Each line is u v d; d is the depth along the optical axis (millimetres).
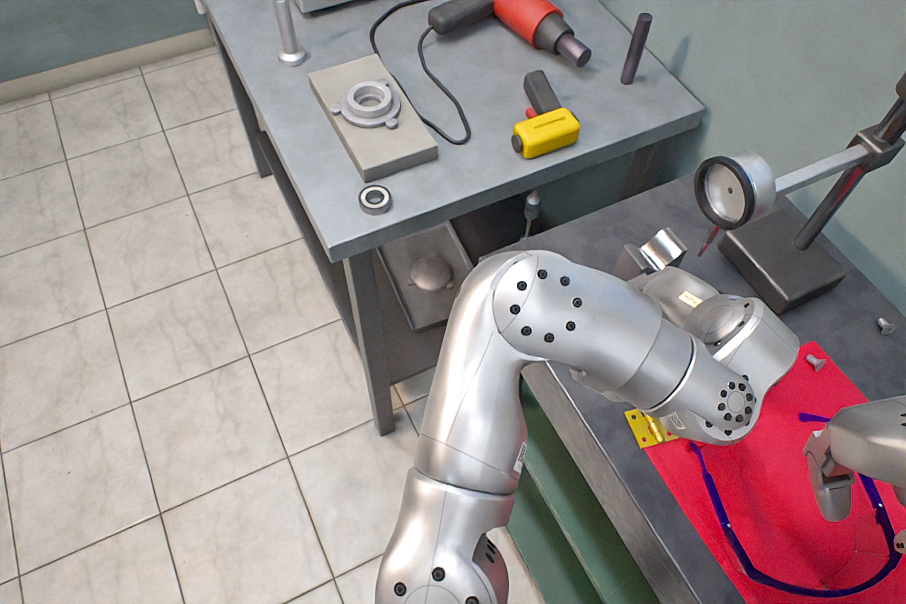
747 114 1035
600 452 674
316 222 946
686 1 1063
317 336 1761
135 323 1771
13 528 1488
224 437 1608
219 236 1930
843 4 828
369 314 1149
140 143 2120
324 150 1020
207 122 2176
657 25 1144
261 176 2042
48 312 1785
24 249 1895
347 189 979
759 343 427
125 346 1734
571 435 732
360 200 950
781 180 609
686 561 615
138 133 2143
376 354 1274
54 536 1480
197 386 1678
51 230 1930
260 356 1726
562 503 980
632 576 928
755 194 545
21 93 2202
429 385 1691
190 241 1918
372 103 1034
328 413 1646
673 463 663
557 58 1145
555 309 391
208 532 1490
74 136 2131
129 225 1945
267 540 1484
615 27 1193
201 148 2113
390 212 958
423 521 385
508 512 400
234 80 1742
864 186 896
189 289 1831
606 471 679
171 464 1571
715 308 462
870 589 604
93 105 2208
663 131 1081
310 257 1896
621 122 1064
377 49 1141
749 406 423
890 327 740
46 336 1746
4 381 1676
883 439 414
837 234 965
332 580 1443
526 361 401
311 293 1832
